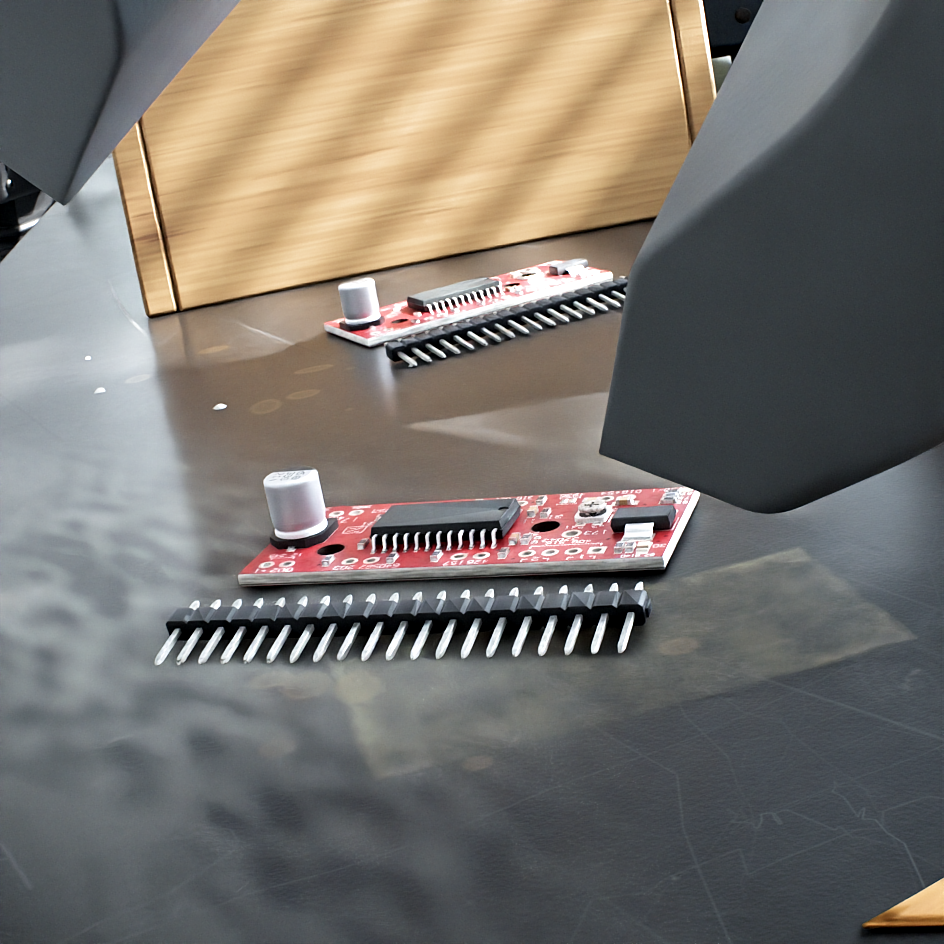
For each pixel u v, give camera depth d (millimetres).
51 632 187
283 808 140
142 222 341
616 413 108
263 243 346
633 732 142
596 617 163
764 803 127
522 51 342
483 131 346
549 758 141
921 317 85
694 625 161
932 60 70
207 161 340
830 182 79
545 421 231
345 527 198
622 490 200
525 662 159
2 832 143
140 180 339
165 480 235
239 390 277
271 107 338
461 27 339
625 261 321
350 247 349
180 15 107
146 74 112
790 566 170
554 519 189
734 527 183
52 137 109
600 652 159
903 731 134
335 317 317
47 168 113
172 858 134
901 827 120
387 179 346
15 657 182
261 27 333
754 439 104
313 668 166
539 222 353
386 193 347
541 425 230
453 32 339
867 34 72
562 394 242
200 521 216
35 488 243
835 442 100
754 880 118
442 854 129
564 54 343
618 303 286
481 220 351
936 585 159
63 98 104
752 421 102
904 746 131
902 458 100
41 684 173
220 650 174
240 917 124
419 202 348
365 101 341
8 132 111
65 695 170
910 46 70
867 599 159
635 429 109
